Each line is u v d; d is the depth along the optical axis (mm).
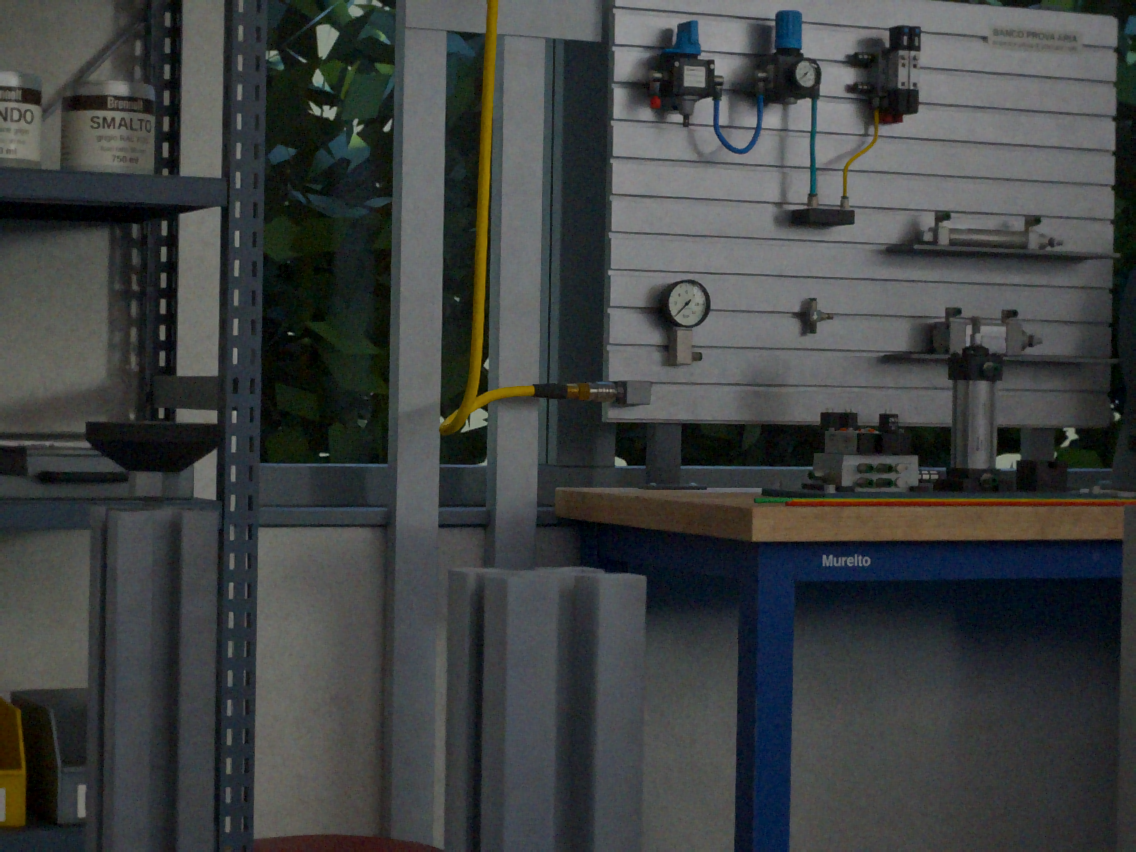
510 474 3534
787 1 3644
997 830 3888
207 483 3413
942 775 3850
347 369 6404
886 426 3322
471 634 522
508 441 3532
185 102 3393
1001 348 3720
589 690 519
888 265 3714
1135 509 926
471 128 6924
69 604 3345
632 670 516
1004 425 3802
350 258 6531
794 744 3754
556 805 519
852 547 3157
